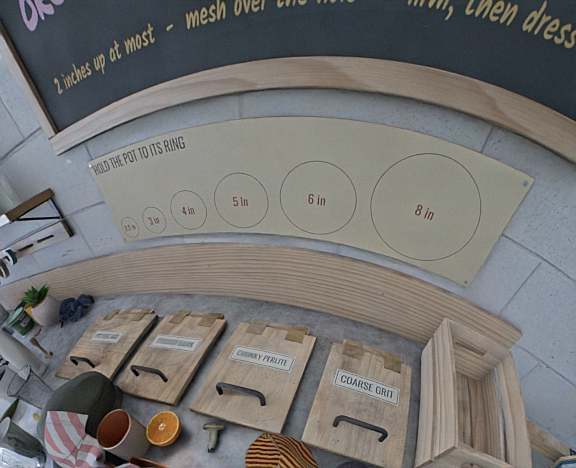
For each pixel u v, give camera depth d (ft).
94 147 0.573
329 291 1.552
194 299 1.856
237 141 0.629
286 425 1.435
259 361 1.511
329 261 1.305
